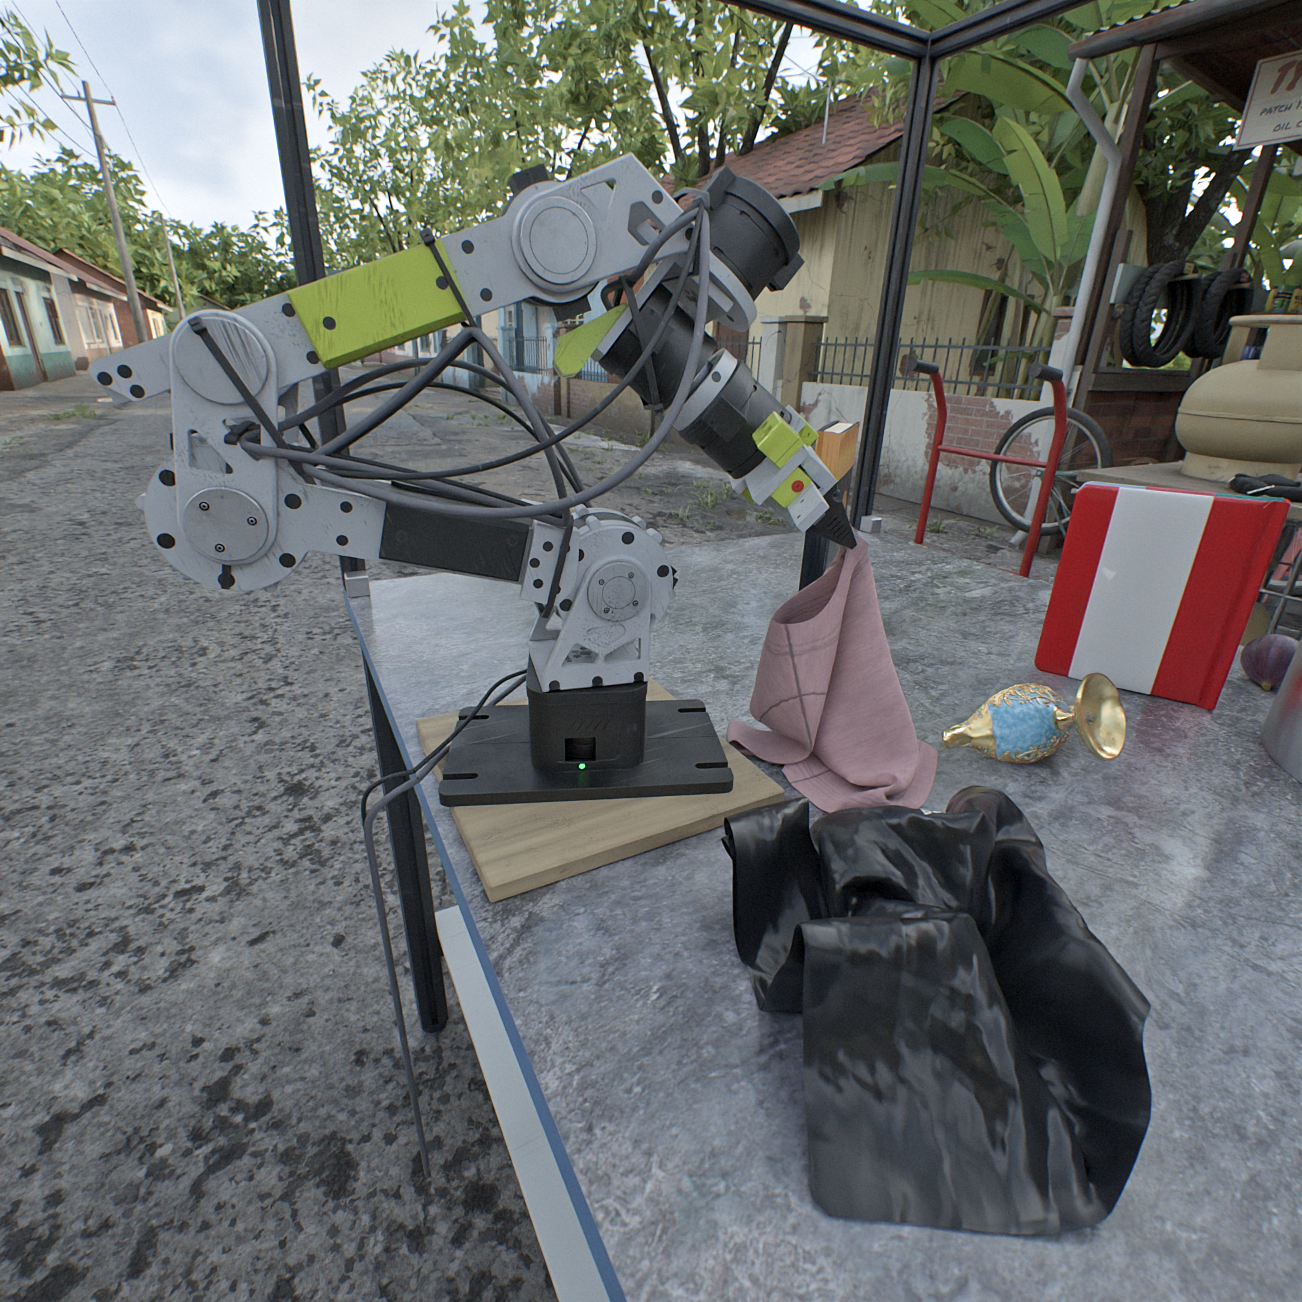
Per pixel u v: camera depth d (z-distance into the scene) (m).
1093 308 3.972
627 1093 0.310
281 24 0.687
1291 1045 0.340
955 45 0.999
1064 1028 0.316
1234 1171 0.285
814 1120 0.293
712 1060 0.326
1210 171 7.913
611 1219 0.264
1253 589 0.628
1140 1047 0.282
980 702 0.678
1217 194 7.107
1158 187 7.050
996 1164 0.275
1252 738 0.627
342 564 0.906
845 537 0.488
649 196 0.372
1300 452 1.259
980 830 0.354
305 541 0.396
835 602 0.512
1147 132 6.209
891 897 0.360
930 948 0.291
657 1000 0.356
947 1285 0.248
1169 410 4.716
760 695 0.553
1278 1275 0.251
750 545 1.202
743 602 0.927
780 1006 0.339
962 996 0.288
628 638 0.474
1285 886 0.447
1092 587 0.696
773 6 0.907
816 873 0.402
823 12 0.947
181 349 0.336
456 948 1.136
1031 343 6.181
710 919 0.408
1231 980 0.376
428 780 0.529
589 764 0.501
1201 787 0.551
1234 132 7.664
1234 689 0.723
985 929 0.370
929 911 0.320
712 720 0.629
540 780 0.491
